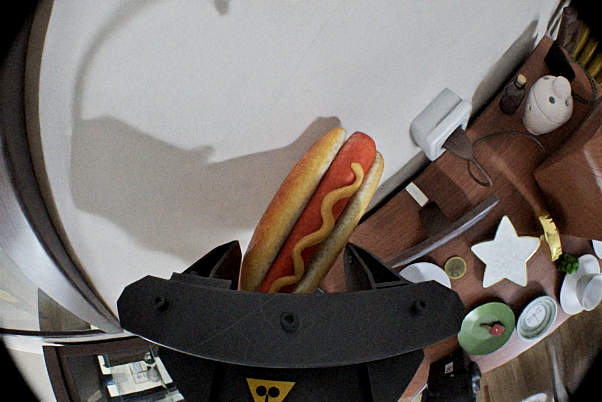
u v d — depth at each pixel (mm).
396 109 151
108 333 228
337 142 97
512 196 207
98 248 94
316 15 61
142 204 97
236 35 56
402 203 349
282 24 60
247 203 161
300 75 87
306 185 98
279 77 83
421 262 302
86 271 99
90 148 51
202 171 107
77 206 62
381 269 98
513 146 204
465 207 268
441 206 299
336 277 428
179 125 76
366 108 133
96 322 147
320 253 107
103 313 143
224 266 88
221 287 51
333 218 97
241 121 94
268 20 56
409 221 337
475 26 85
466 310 238
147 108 59
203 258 93
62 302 71
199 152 95
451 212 285
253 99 87
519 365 381
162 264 167
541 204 164
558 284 113
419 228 323
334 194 92
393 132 183
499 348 168
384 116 152
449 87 157
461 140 166
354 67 96
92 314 122
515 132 188
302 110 108
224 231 179
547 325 102
